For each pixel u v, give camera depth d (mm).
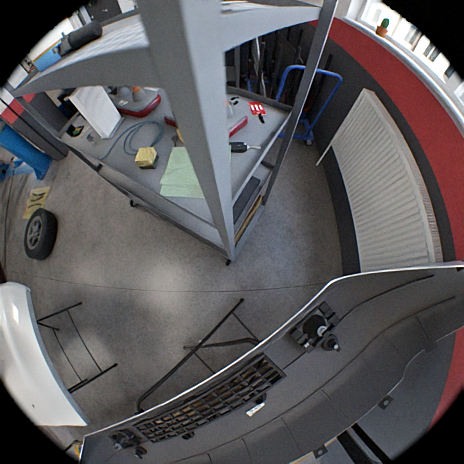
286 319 1331
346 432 254
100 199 1602
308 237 1486
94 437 290
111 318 1323
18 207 1652
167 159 507
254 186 897
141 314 1342
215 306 1364
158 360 1245
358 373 395
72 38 139
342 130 1035
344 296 497
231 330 1318
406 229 606
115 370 1194
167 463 322
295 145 1717
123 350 1253
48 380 385
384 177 730
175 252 1467
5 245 1491
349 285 481
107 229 1522
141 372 1207
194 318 1341
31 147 1348
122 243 1488
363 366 402
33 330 478
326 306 485
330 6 136
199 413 394
